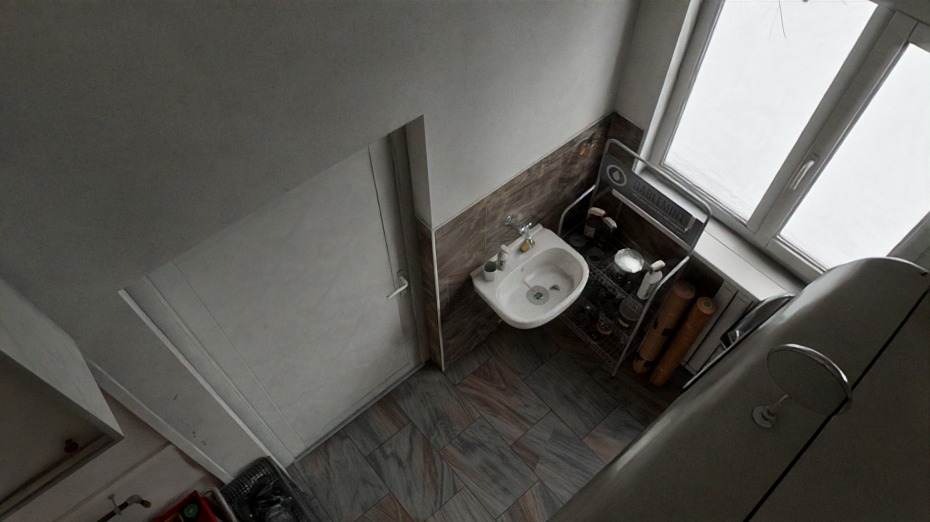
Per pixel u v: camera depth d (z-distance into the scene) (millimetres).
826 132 2280
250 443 2720
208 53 1382
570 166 3073
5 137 1197
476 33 1958
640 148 3012
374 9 1620
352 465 3448
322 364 2975
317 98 1689
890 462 912
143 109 1363
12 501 1381
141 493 2381
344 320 2843
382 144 2205
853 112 2154
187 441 2323
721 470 907
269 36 1460
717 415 981
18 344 1193
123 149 1392
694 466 916
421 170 2324
